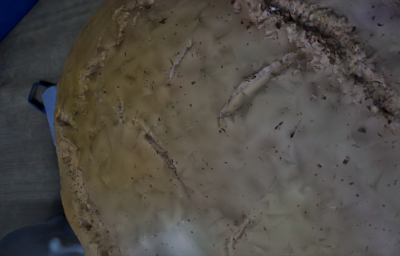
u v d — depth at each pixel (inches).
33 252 10.30
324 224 6.08
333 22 6.52
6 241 10.09
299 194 6.13
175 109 6.97
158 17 7.65
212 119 6.69
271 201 6.31
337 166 6.00
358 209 5.97
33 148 13.10
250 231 6.41
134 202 7.38
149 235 7.20
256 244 6.42
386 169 5.88
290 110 6.30
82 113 8.25
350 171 5.98
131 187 7.40
